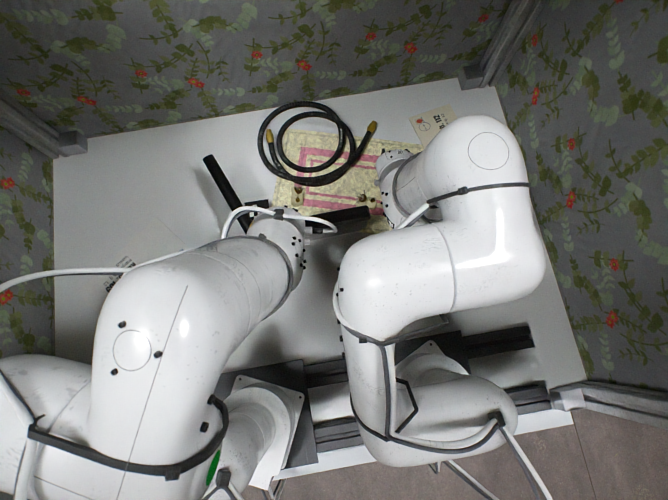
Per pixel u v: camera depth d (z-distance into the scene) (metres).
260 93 0.779
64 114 0.739
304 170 0.779
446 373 0.493
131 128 0.816
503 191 0.281
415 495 1.403
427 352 0.659
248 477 0.389
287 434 0.568
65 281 0.751
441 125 0.810
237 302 0.226
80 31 0.574
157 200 0.786
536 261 0.283
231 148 0.810
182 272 0.202
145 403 0.185
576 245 0.661
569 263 0.688
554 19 0.618
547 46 0.646
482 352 0.669
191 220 0.775
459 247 0.282
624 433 1.439
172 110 0.783
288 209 0.516
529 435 1.443
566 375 0.696
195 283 0.200
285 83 0.764
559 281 0.727
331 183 0.784
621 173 0.540
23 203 0.707
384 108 0.826
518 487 1.403
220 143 0.814
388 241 0.292
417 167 0.355
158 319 0.185
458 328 0.718
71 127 0.779
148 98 0.737
